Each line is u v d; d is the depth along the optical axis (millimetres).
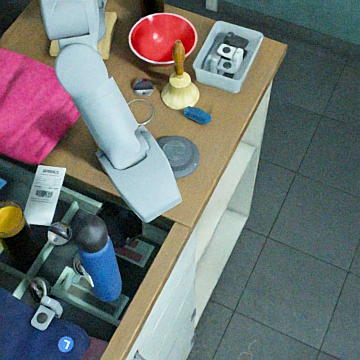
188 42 1332
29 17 1444
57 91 1299
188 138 1251
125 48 1386
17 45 1397
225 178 1669
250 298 2033
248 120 1279
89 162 1225
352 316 1994
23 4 2790
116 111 826
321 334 1964
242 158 1702
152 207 825
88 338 1029
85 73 797
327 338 1957
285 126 2400
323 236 2147
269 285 2055
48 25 779
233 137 1251
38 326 1019
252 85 1322
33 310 1043
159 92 1317
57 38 804
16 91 1298
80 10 777
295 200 2225
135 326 1047
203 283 1949
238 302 2029
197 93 1303
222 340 1961
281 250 2121
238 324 1987
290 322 1987
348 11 2414
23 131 1244
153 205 825
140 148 847
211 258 1993
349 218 2182
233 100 1301
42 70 1326
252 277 2071
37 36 1411
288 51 2607
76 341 1016
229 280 2067
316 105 2452
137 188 827
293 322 1987
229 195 1641
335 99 2466
